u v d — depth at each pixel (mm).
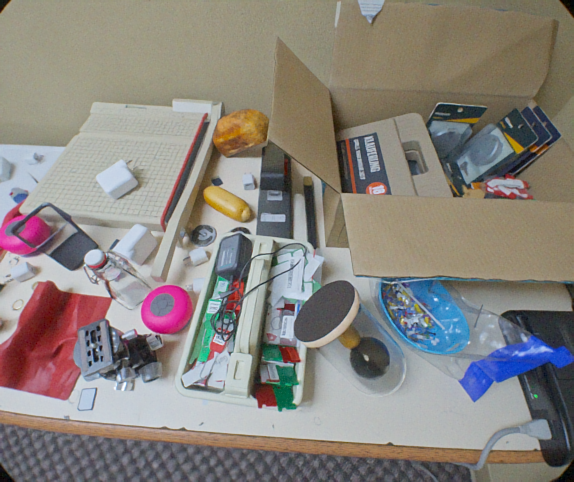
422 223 414
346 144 653
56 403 436
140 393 447
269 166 482
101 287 542
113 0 590
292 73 516
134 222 570
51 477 934
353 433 425
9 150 860
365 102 648
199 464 971
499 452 414
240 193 676
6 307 516
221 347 435
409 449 415
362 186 574
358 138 651
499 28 534
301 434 423
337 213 497
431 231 404
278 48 512
